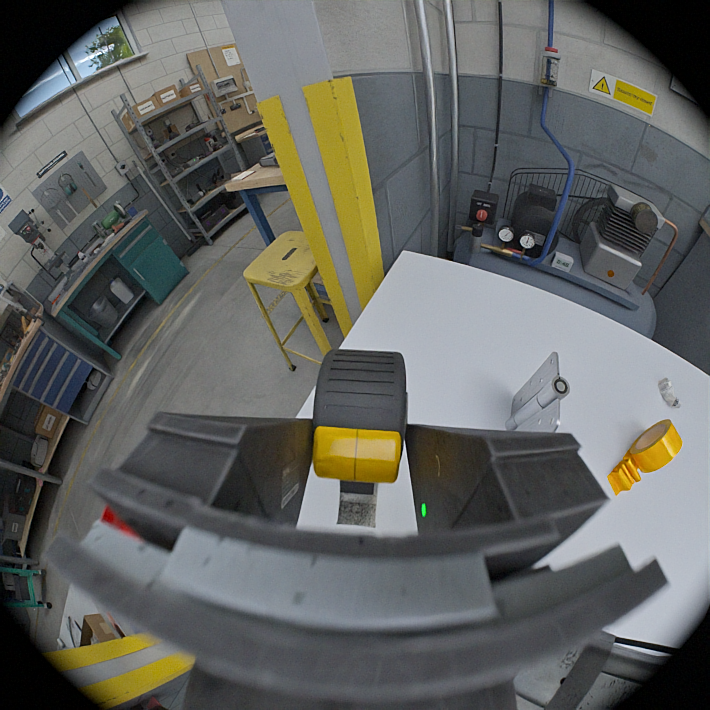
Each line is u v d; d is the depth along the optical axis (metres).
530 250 0.704
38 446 1.120
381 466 0.108
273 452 0.063
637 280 0.741
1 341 0.827
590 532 0.214
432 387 0.371
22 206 0.658
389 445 0.110
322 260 0.572
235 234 2.367
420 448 0.099
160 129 1.433
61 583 0.718
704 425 0.198
